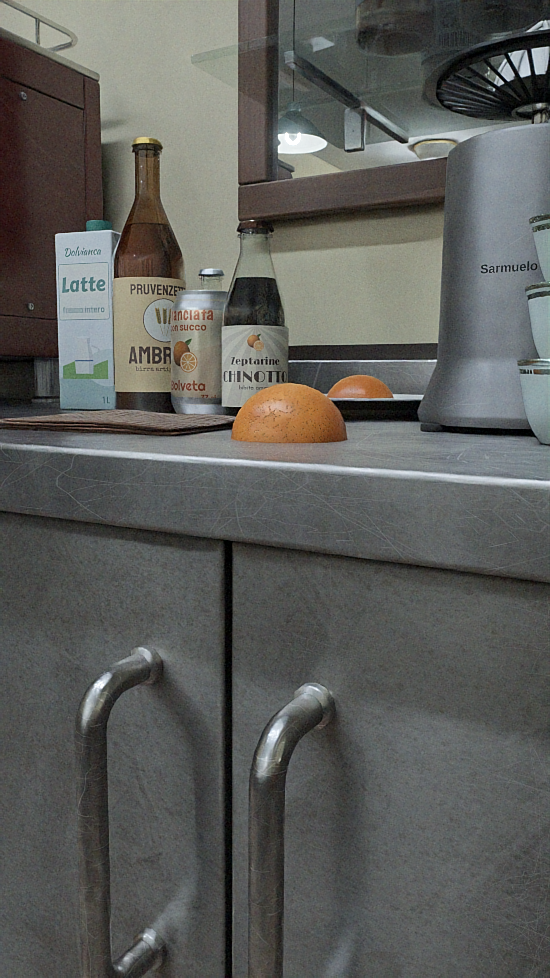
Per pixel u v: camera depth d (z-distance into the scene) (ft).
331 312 3.311
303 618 1.241
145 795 1.460
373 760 1.207
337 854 1.259
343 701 1.222
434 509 1.042
